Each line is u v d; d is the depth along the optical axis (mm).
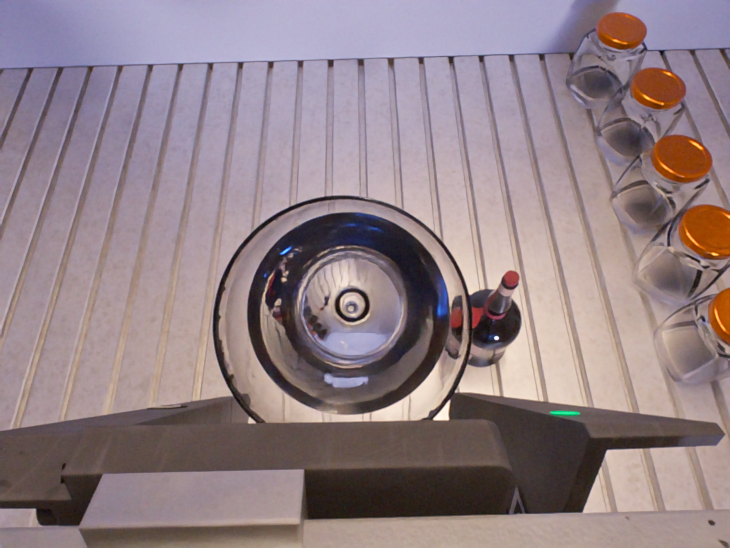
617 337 578
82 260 631
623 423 72
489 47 778
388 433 64
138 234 647
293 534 55
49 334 586
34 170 698
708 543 58
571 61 798
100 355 574
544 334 578
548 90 770
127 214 662
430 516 65
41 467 64
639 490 501
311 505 63
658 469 510
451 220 650
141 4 705
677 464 512
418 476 61
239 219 656
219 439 63
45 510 63
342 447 62
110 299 606
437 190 674
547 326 582
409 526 59
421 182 679
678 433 70
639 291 614
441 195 668
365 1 708
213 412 124
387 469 60
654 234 636
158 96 759
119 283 615
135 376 562
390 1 709
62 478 58
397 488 62
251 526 54
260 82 770
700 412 535
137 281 630
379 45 771
